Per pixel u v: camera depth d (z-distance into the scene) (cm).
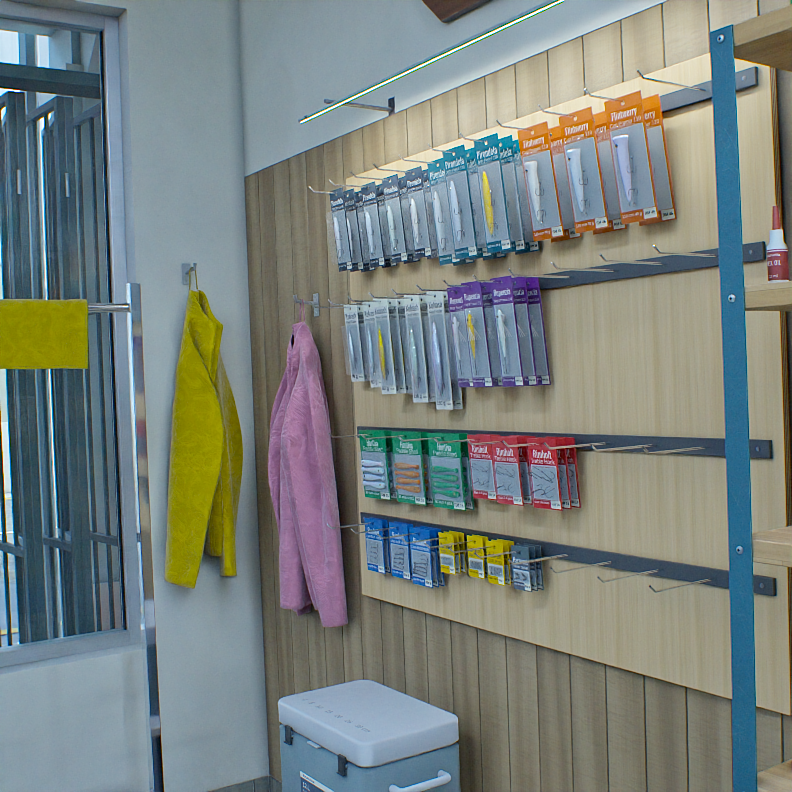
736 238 124.1
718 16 161.1
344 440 262.4
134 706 284.1
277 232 288.2
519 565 195.9
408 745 205.3
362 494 252.1
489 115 209.3
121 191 291.0
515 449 192.5
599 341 183.2
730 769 165.1
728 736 165.3
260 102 293.9
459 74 217.0
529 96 198.9
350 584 262.9
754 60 129.1
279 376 290.6
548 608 197.3
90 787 276.9
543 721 203.0
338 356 263.1
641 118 163.1
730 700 164.7
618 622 182.0
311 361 261.9
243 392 303.8
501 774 214.7
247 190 302.9
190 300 288.1
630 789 183.9
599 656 186.3
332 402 266.6
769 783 125.9
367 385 248.2
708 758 168.8
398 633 245.2
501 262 204.8
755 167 154.3
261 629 306.3
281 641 296.6
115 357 290.9
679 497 169.4
